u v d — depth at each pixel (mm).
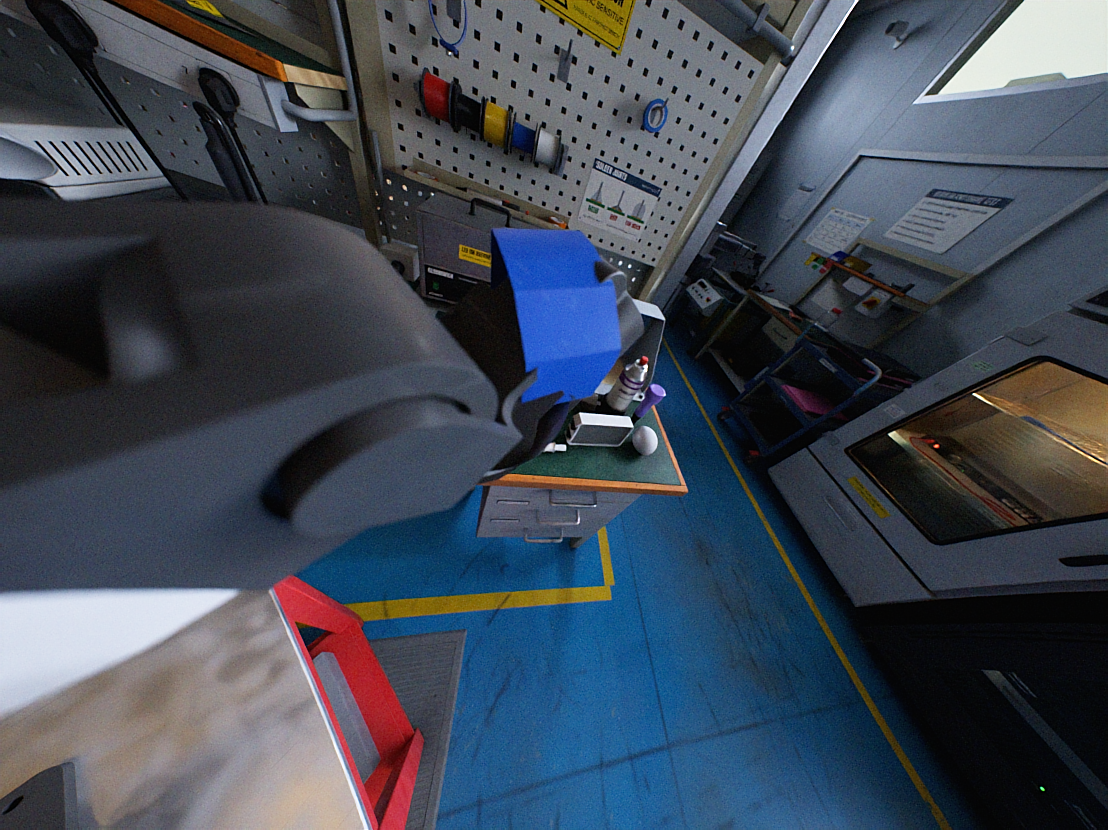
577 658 965
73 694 284
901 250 2005
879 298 1810
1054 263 1483
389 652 835
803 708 1095
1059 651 939
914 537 1233
